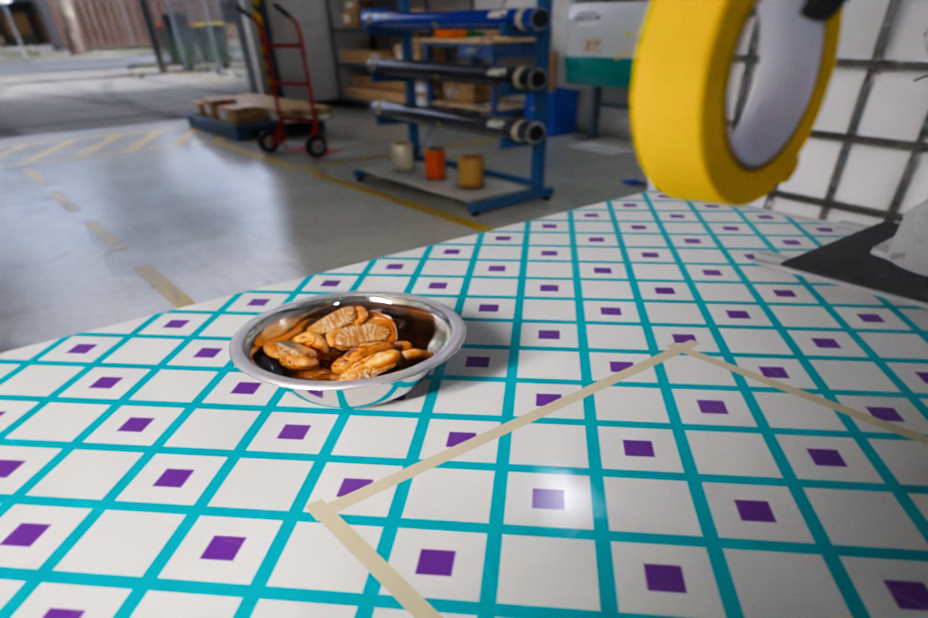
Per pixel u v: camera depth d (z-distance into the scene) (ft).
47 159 15.956
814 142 5.606
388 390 1.822
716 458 1.699
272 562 1.410
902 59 4.852
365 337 2.041
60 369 2.215
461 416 1.902
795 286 2.726
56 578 1.384
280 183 13.064
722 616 1.260
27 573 1.398
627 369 2.126
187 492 1.624
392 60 11.920
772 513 1.512
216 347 2.336
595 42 14.873
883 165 5.248
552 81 17.180
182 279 8.347
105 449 1.795
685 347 2.255
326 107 17.876
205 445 1.801
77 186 13.238
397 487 1.623
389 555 1.420
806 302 2.577
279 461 1.729
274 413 1.938
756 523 1.484
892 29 4.876
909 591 1.304
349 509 1.555
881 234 3.094
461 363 2.189
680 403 1.939
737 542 1.432
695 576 1.350
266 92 22.333
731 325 2.405
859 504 1.533
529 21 8.980
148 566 1.408
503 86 9.702
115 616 1.292
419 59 19.529
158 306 7.576
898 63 4.787
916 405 1.903
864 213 5.409
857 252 2.876
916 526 1.465
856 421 1.837
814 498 1.554
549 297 2.676
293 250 9.285
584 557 1.403
